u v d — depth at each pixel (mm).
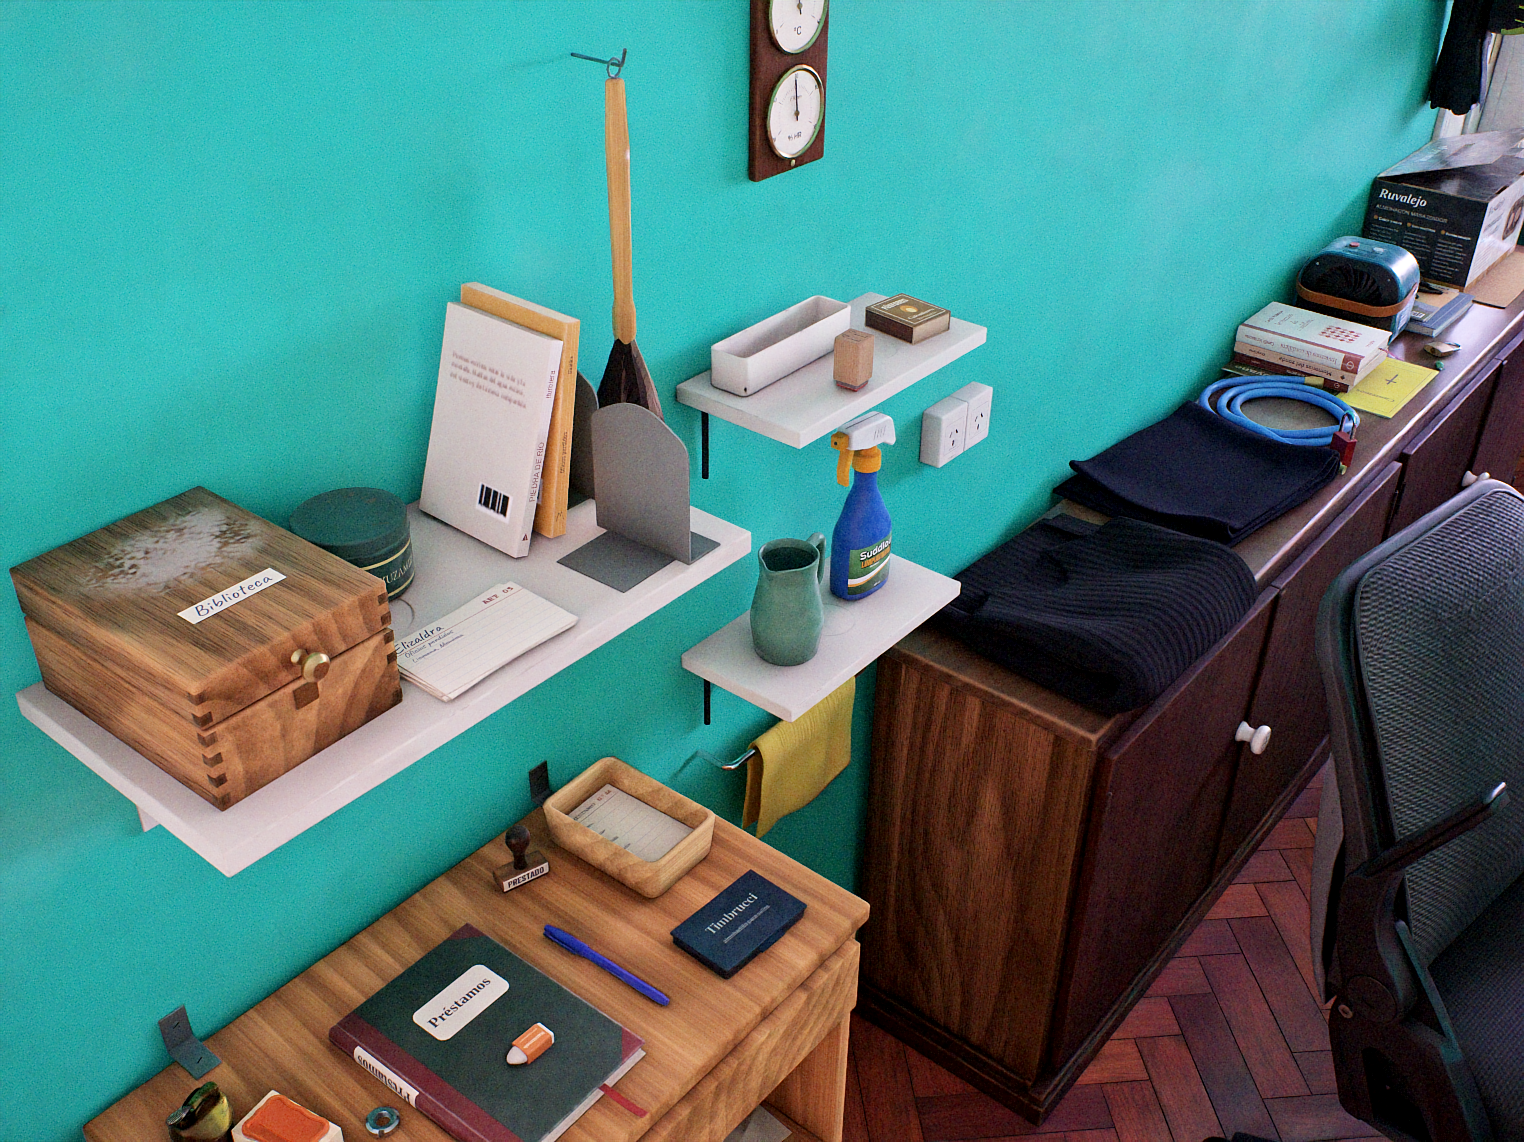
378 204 1124
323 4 1028
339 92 1063
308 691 950
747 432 1609
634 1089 1238
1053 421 2221
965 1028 2204
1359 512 2389
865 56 1535
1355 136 2838
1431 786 1546
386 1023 1270
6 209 909
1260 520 2197
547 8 1184
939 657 1932
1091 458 2335
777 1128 1617
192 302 1031
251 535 1019
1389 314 2717
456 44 1127
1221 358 2694
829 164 1553
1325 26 2513
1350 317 2782
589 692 1553
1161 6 2015
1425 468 2665
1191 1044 2282
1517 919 1777
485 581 1155
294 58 1025
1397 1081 1646
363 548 1091
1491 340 2823
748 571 1710
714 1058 1276
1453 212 2941
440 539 1207
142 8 930
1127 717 1884
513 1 1155
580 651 1101
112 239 969
